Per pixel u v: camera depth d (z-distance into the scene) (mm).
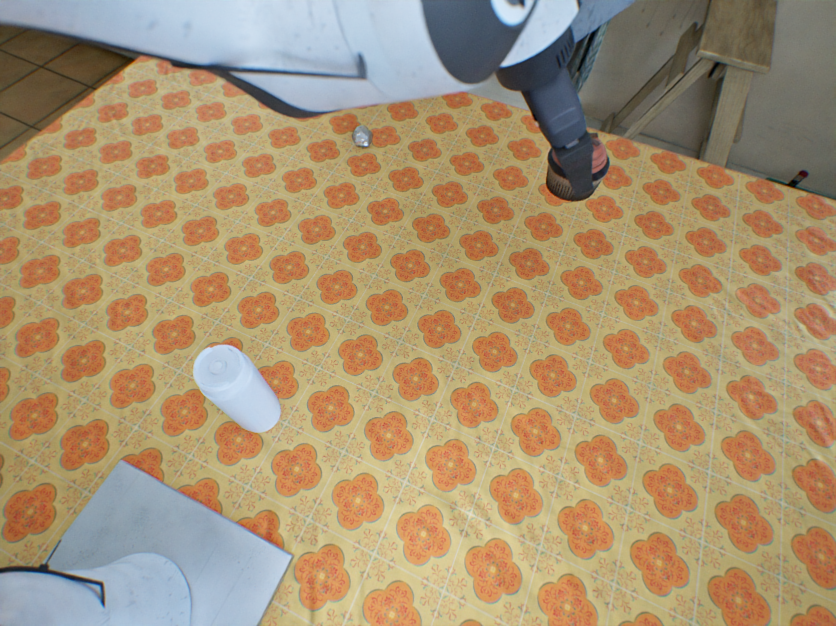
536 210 863
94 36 181
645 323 742
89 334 711
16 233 810
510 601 543
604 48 1698
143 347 702
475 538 576
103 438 630
